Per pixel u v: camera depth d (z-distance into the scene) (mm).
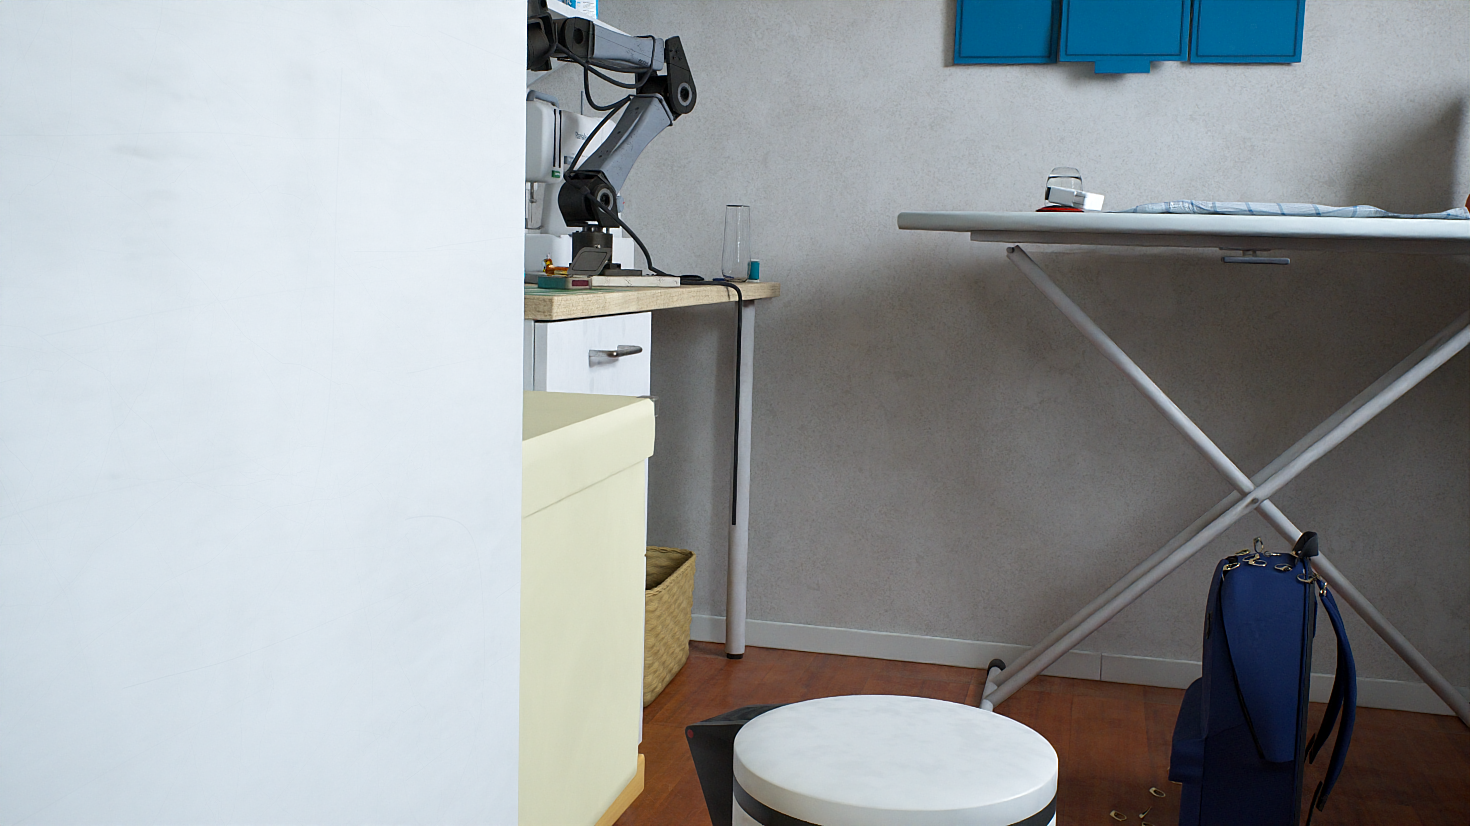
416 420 442
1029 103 2701
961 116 2735
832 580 2894
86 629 301
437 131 445
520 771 735
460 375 471
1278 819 1837
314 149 377
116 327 305
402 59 420
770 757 1087
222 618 348
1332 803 2169
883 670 2797
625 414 870
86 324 296
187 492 332
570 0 2695
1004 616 2814
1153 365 2694
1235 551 2691
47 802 292
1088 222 2302
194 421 333
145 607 319
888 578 2865
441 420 459
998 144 2723
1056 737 2433
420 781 459
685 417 2937
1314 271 2605
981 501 2802
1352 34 2549
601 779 878
